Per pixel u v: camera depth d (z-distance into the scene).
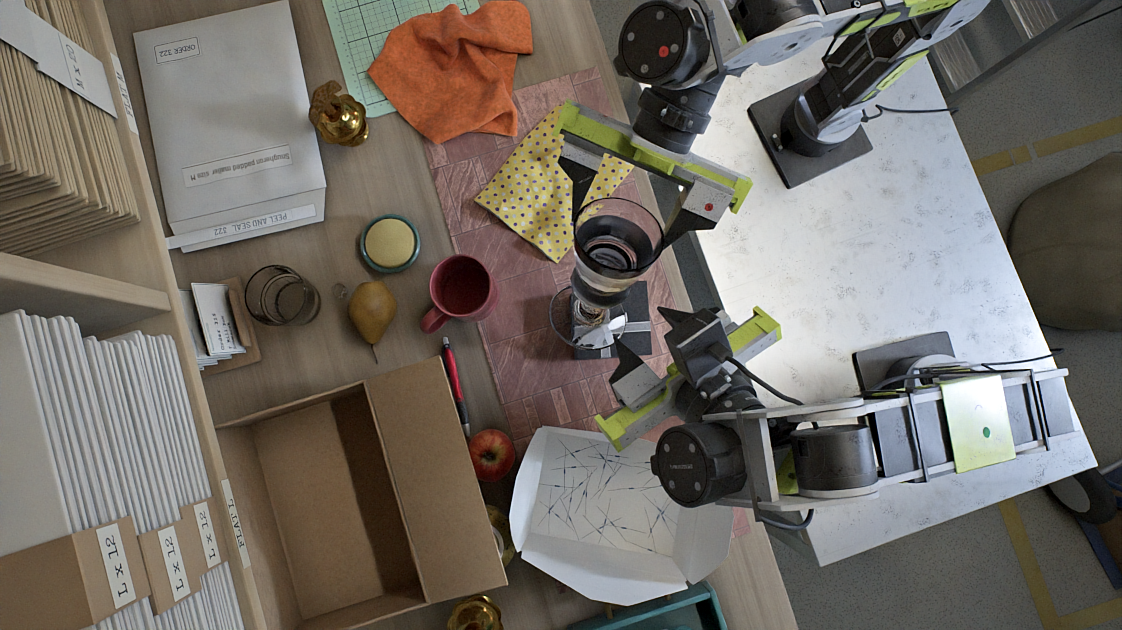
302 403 0.890
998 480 1.036
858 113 0.931
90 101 0.544
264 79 1.014
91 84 0.554
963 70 1.781
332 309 1.003
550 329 1.000
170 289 0.568
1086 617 1.837
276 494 0.971
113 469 0.441
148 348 0.521
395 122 1.031
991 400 0.579
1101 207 1.611
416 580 0.960
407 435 0.853
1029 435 0.598
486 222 1.015
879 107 1.055
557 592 0.966
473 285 1.001
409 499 0.851
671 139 0.621
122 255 0.569
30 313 0.461
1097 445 1.883
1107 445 1.883
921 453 0.535
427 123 1.024
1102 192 1.616
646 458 0.979
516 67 1.041
